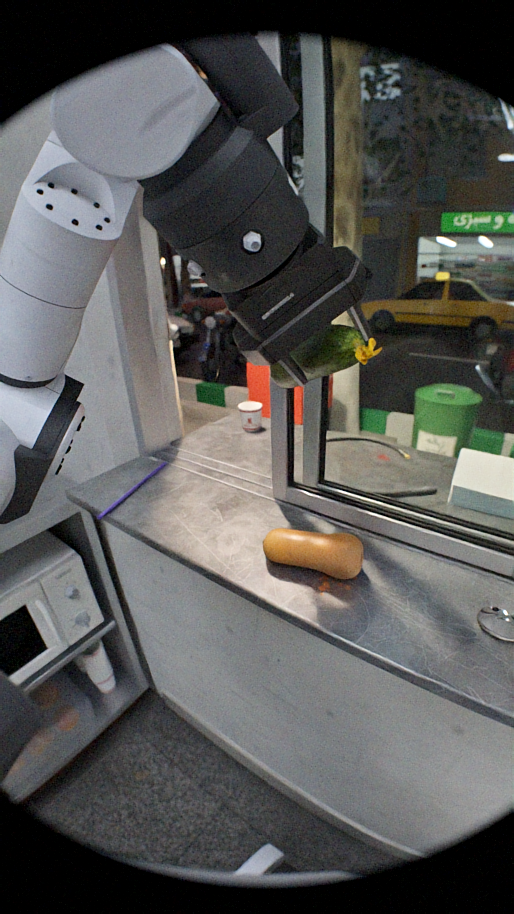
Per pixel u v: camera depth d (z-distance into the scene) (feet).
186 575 2.593
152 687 4.242
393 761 2.075
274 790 3.264
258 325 0.928
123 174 0.510
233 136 0.590
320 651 2.043
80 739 3.319
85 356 2.279
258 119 0.589
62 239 0.649
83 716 3.540
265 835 2.894
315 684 2.205
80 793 3.156
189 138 0.490
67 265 0.696
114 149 0.479
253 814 3.067
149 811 3.063
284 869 2.204
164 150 0.496
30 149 1.859
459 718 1.634
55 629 2.771
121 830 2.867
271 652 2.345
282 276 0.819
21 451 0.859
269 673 2.470
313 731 2.462
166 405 2.849
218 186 0.607
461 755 1.721
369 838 2.677
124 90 0.416
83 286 0.766
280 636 2.212
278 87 0.560
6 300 0.735
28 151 1.876
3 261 0.695
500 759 1.577
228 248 0.705
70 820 2.876
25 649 2.757
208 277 0.797
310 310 0.930
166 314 2.646
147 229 2.336
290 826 2.959
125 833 2.844
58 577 2.847
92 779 3.302
